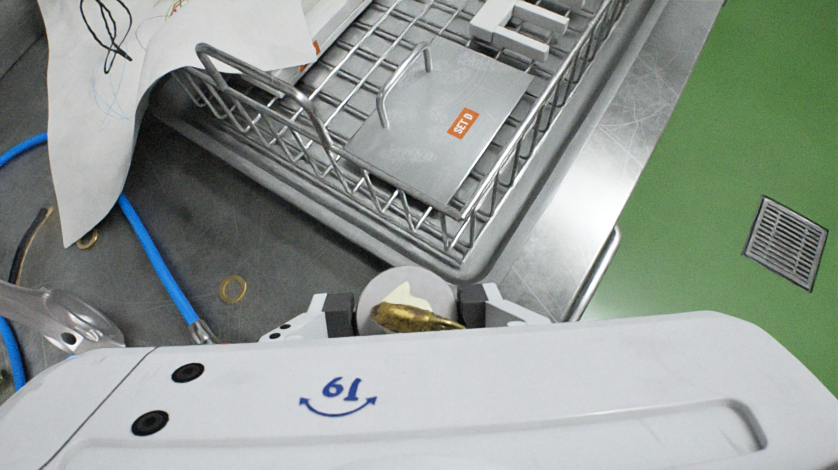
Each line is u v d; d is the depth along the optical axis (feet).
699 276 3.764
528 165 1.048
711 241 3.868
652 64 1.132
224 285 1.009
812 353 3.404
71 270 1.074
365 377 0.342
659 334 0.374
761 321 3.558
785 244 4.174
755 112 4.325
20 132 1.294
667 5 1.209
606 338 0.374
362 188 1.070
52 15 1.365
